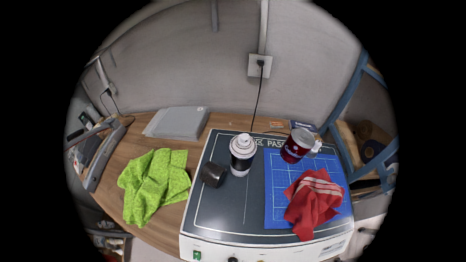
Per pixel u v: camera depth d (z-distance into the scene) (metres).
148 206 0.271
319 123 0.521
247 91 0.464
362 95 0.281
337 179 0.246
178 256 0.208
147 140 0.460
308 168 0.274
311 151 0.283
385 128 0.312
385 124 0.292
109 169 0.357
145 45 0.273
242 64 0.364
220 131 0.363
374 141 0.216
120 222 0.233
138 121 0.557
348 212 0.181
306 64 0.302
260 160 0.297
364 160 0.270
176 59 0.356
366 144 0.263
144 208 0.266
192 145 0.437
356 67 0.192
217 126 0.500
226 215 0.218
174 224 0.266
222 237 0.190
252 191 0.249
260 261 0.167
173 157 0.398
